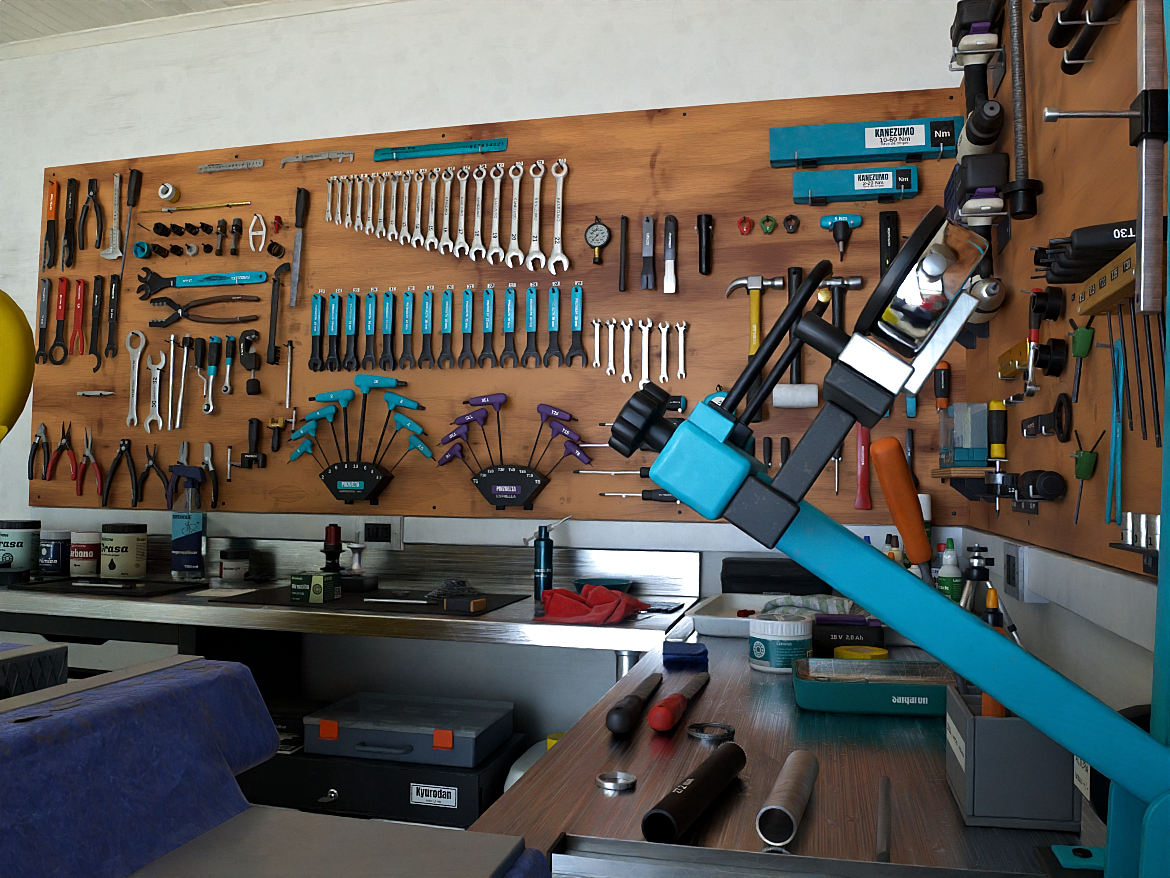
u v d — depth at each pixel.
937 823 0.701
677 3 2.226
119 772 0.234
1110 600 0.964
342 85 2.428
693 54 2.211
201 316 2.445
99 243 2.534
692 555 2.128
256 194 2.451
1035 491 1.226
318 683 2.357
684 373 2.138
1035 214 1.298
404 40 2.392
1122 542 0.879
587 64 2.272
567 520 2.195
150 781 0.242
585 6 2.281
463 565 2.256
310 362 2.358
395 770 1.793
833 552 0.477
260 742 0.291
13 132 2.683
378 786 1.800
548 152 2.265
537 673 2.224
